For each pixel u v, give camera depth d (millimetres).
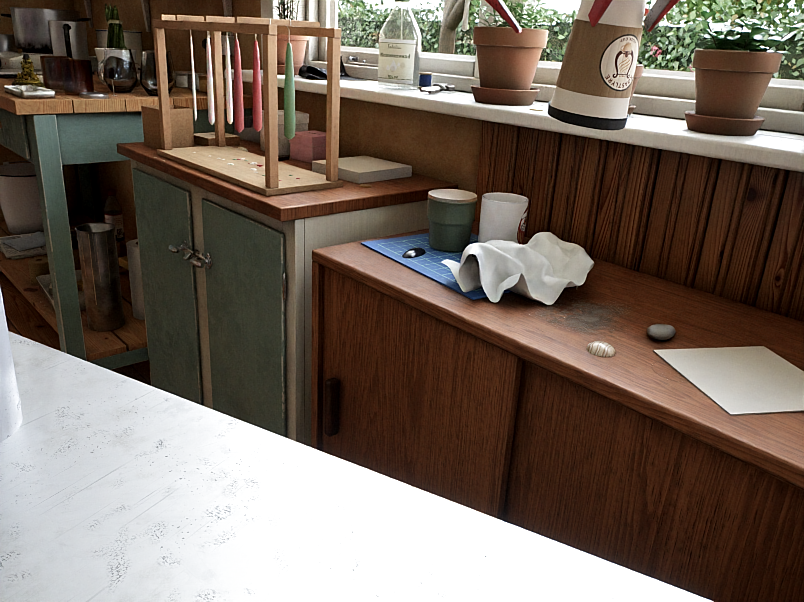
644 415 722
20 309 2700
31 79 1790
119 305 2001
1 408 583
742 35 934
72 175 3172
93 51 2893
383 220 1305
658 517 764
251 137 1793
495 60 1170
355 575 464
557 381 835
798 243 942
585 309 940
